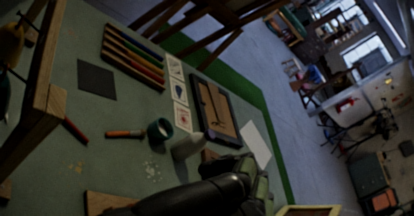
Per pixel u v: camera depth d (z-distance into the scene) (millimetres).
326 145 6175
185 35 3433
